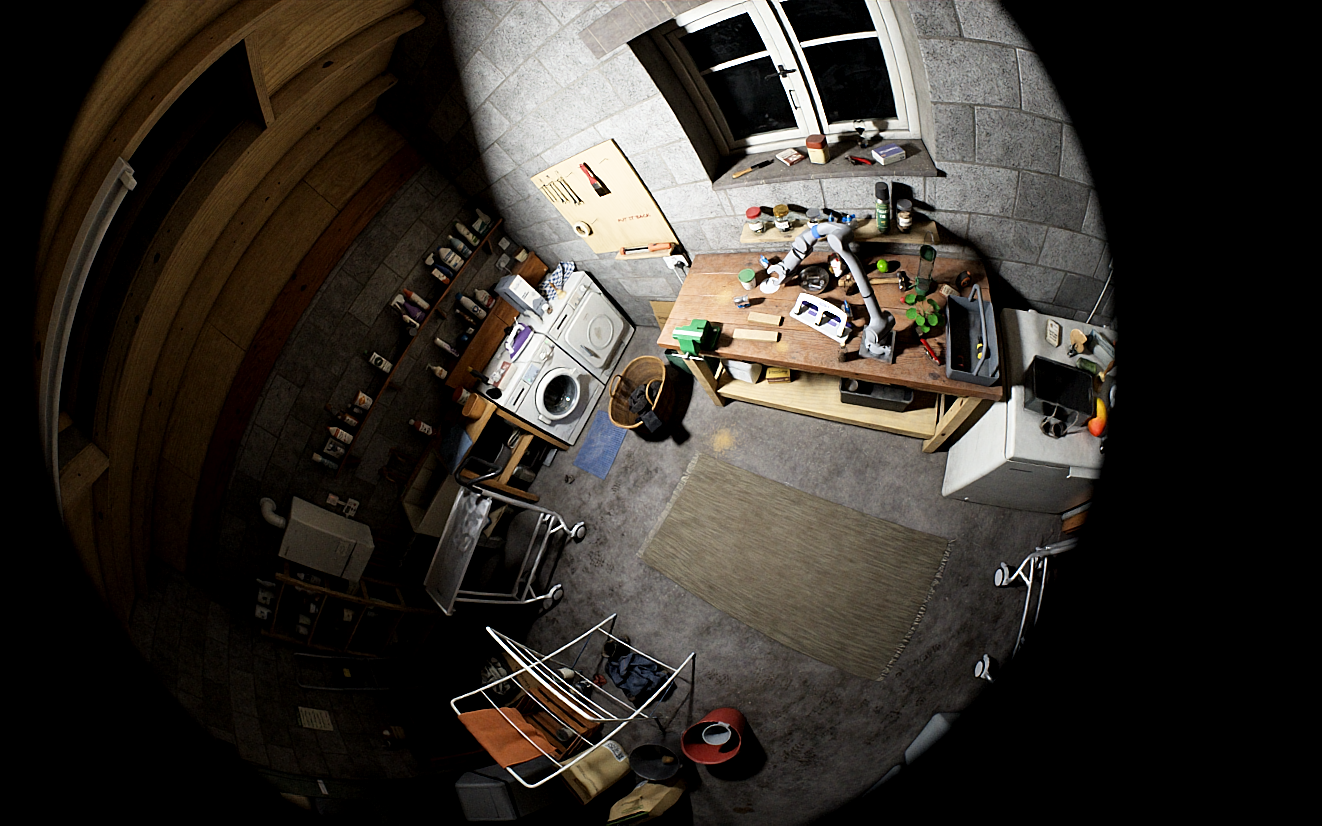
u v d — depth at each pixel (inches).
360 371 80.35
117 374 12.48
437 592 54.64
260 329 58.80
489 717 27.43
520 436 99.71
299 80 27.18
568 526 86.54
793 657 31.40
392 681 59.62
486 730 23.90
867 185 30.75
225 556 44.72
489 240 96.54
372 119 70.20
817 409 53.98
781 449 62.56
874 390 46.33
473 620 80.93
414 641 80.36
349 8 22.35
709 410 81.41
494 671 53.72
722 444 73.48
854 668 20.77
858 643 24.32
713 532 61.35
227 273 49.56
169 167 15.63
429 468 92.37
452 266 90.75
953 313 24.01
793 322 44.38
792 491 55.15
